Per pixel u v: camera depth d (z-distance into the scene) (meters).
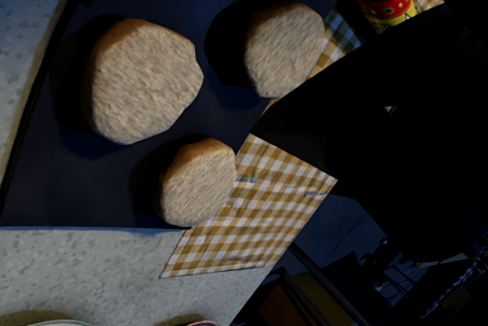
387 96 0.076
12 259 0.273
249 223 0.422
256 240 0.459
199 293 0.480
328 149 0.057
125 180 0.267
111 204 0.277
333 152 0.055
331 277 3.136
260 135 0.104
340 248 2.997
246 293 0.563
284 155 0.362
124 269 0.360
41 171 0.223
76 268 0.321
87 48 0.175
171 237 0.364
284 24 0.203
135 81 0.186
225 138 0.290
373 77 0.074
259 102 0.278
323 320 2.586
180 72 0.196
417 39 0.060
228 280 0.499
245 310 2.823
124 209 0.289
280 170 0.378
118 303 0.396
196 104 0.249
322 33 0.222
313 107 0.076
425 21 0.056
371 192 0.050
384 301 3.352
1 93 0.180
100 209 0.275
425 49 0.061
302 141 0.077
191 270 0.428
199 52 0.217
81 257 0.314
